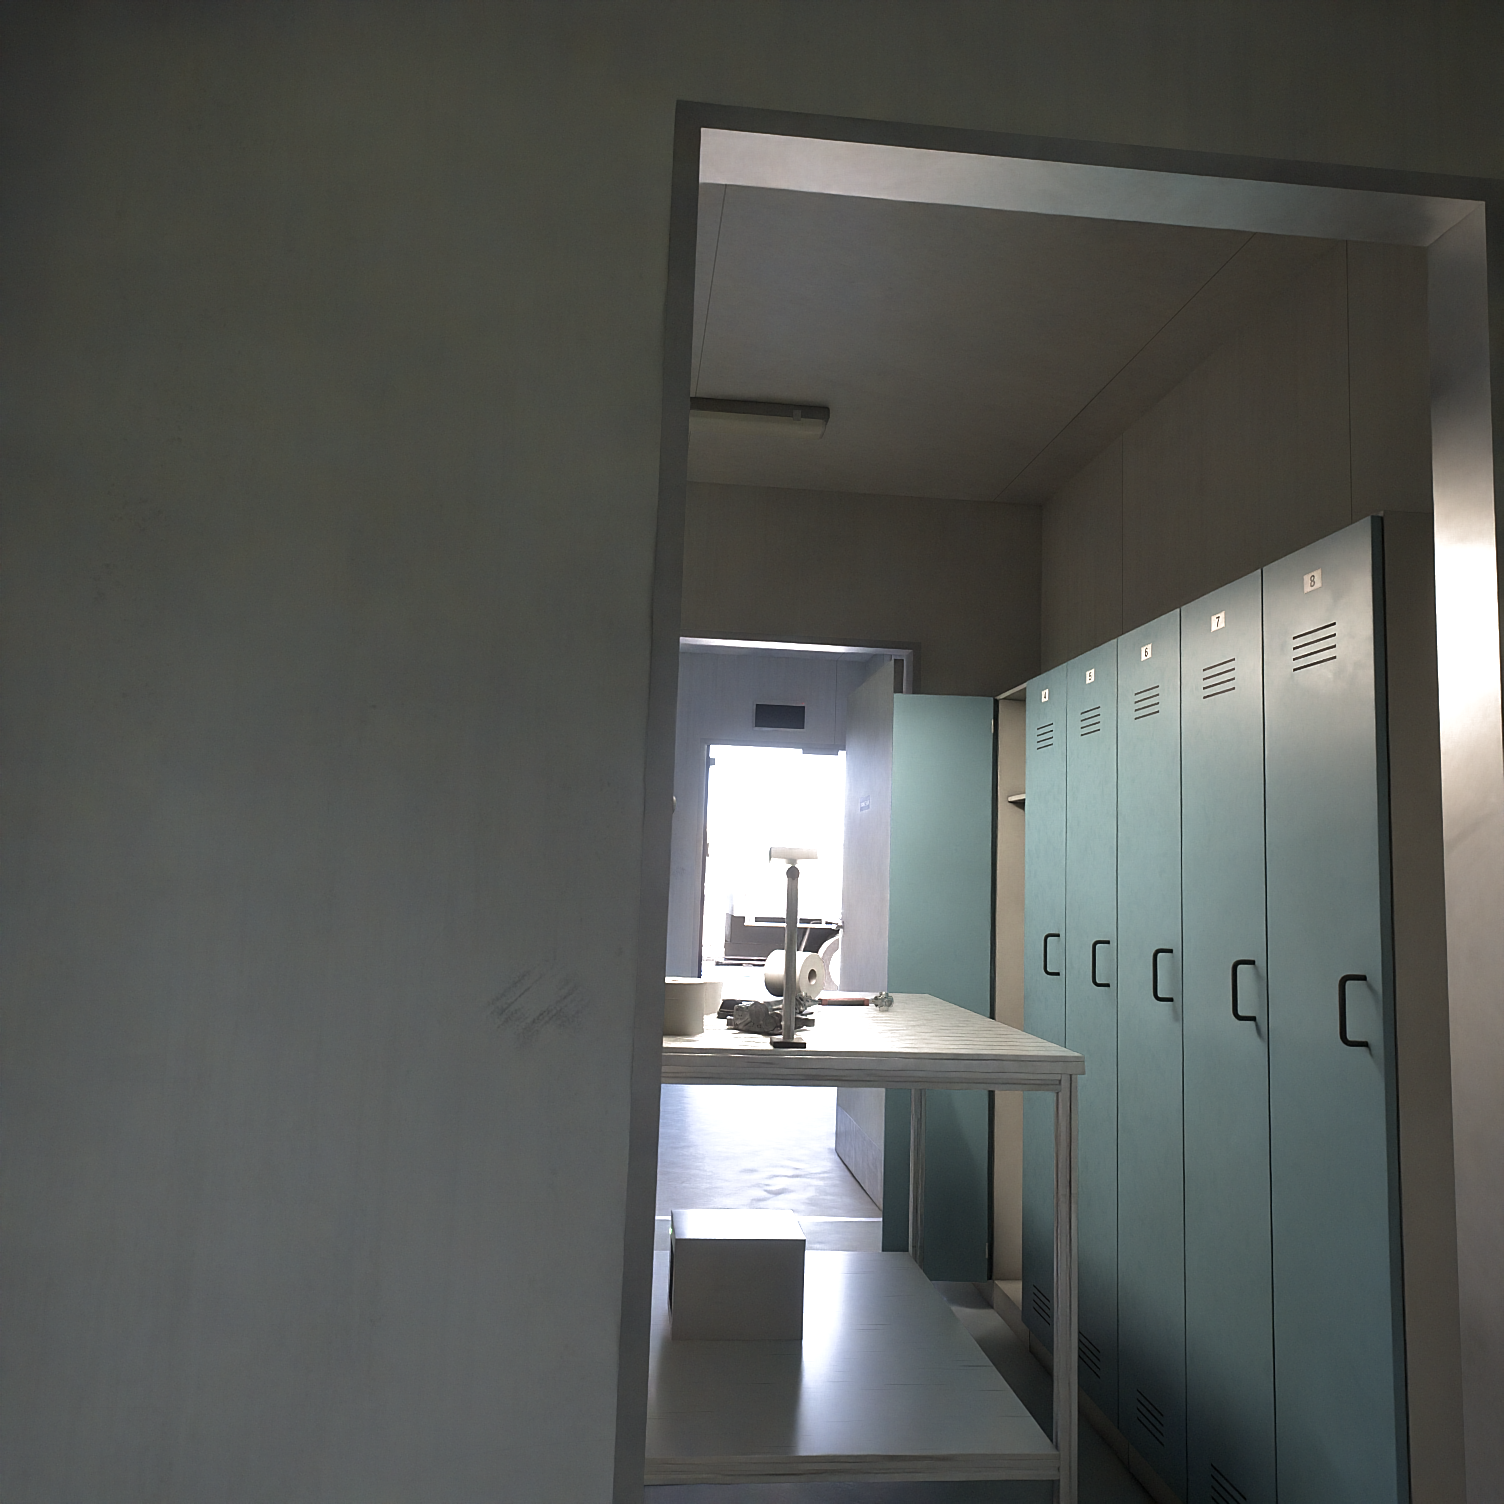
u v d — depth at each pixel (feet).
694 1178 15.672
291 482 4.320
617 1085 4.208
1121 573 12.487
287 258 4.408
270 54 4.485
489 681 4.316
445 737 4.278
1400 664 5.786
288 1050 4.109
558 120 4.574
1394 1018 5.609
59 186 4.350
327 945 4.159
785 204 8.582
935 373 11.309
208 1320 3.991
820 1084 6.913
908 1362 8.028
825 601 14.634
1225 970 7.058
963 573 14.855
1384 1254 5.508
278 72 4.481
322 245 4.427
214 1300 4.000
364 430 4.368
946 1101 11.383
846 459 13.681
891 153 4.736
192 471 4.288
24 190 4.336
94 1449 3.915
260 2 4.503
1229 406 10.348
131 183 4.379
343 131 4.482
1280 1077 6.426
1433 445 5.172
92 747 4.151
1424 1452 5.384
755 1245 8.382
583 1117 4.185
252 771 4.197
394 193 4.476
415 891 4.209
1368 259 8.450
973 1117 11.370
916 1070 6.947
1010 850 11.713
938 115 4.739
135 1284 3.981
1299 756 6.383
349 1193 4.079
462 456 4.395
